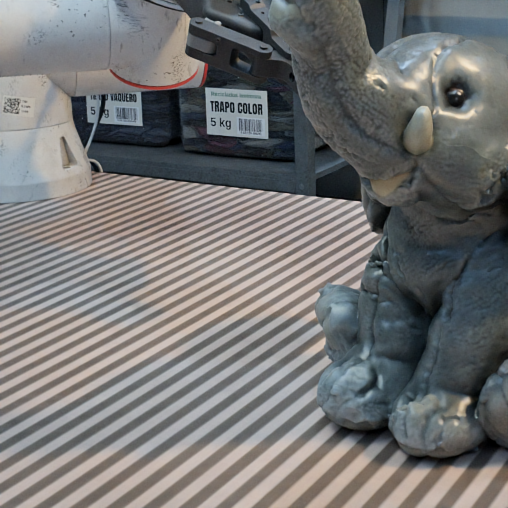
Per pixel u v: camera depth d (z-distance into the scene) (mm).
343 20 512
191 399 655
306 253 936
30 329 771
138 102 2432
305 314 793
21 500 541
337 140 546
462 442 567
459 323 574
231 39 708
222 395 660
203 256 933
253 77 715
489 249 578
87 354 725
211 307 810
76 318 792
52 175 1134
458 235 583
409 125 534
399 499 538
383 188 562
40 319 790
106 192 1157
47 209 1093
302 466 572
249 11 737
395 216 617
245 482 557
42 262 923
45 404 650
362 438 602
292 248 951
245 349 730
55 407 646
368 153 544
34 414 637
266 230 1007
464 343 572
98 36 880
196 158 2335
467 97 560
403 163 548
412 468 568
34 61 874
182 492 548
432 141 547
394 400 596
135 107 2438
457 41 575
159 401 653
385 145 543
